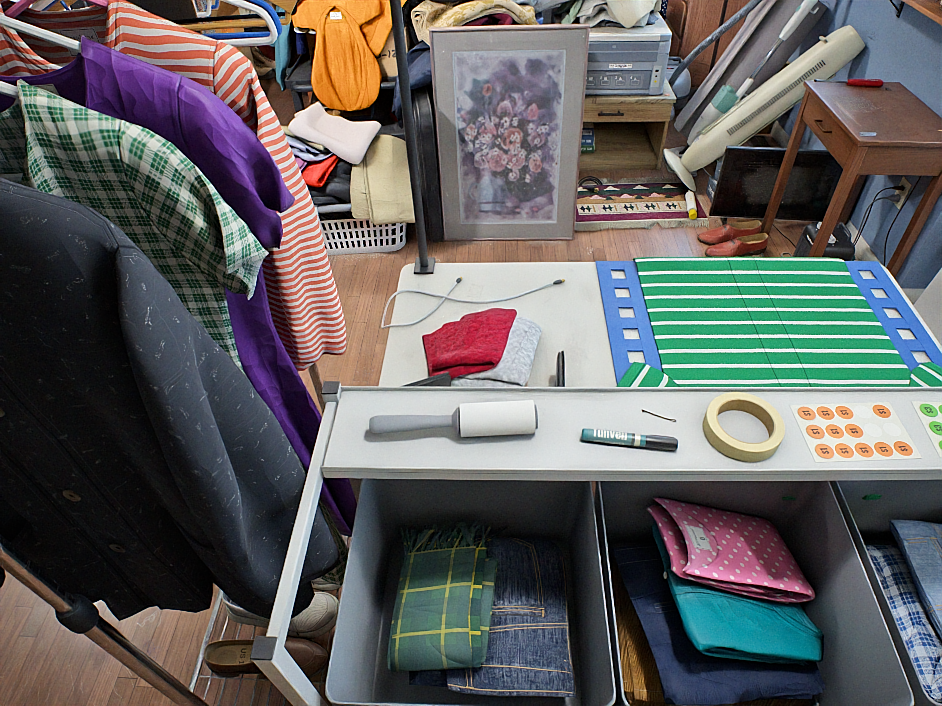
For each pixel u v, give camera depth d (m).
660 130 3.218
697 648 0.872
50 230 0.473
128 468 0.751
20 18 0.742
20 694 1.518
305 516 0.774
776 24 2.895
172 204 0.617
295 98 2.854
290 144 2.538
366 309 2.567
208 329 0.757
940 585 0.968
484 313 1.308
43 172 0.588
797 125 2.467
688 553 0.956
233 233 0.642
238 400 0.673
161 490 0.744
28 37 0.764
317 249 0.980
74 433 0.672
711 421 0.824
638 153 3.335
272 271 0.995
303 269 0.989
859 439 0.821
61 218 0.473
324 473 0.824
